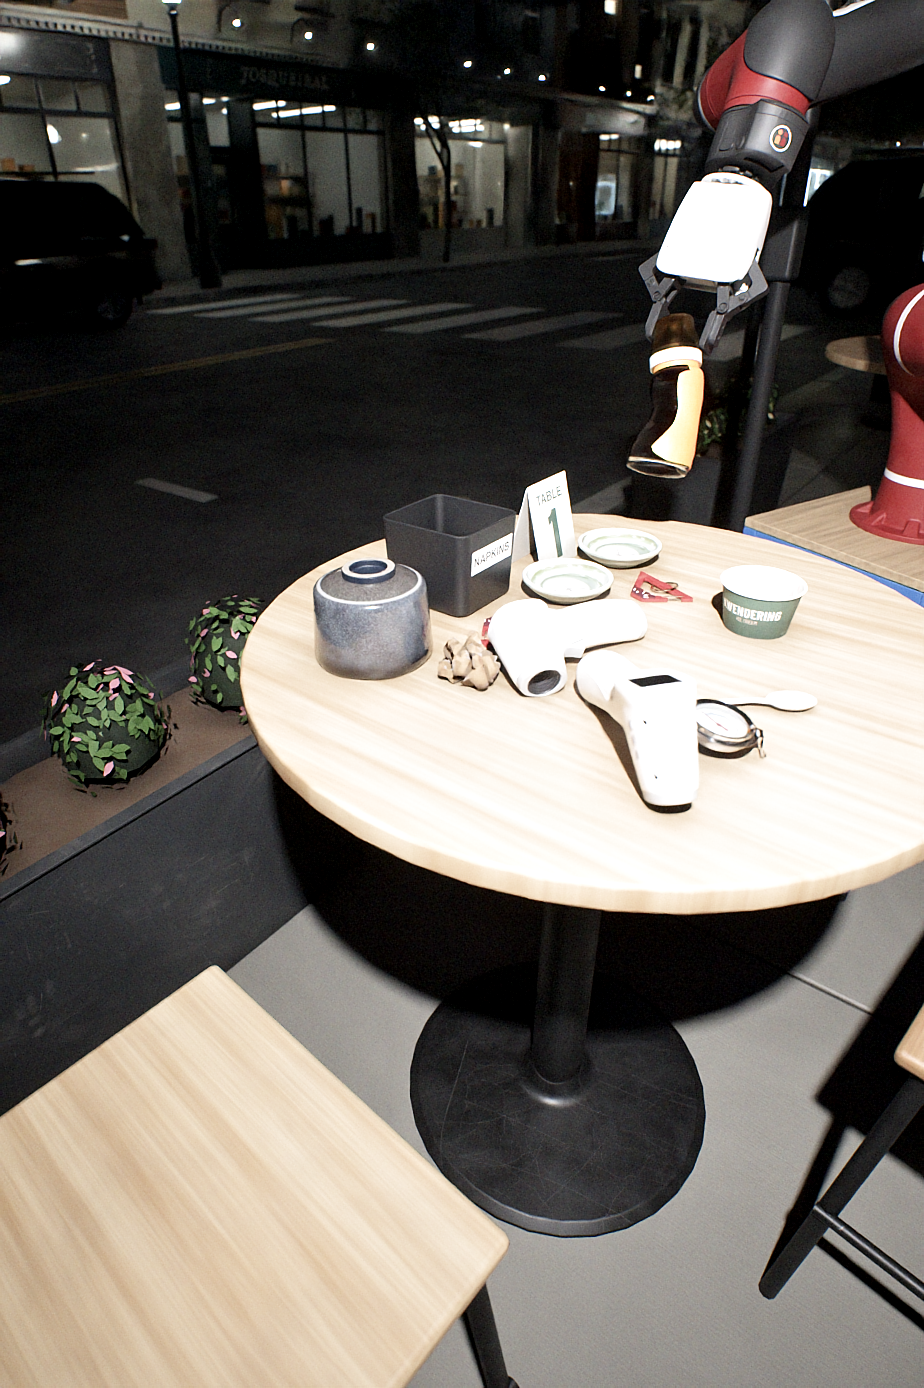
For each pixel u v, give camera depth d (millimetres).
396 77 17700
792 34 795
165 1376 516
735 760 605
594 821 550
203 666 1294
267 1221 595
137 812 1071
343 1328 536
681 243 878
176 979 1259
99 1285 561
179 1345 530
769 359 1514
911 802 558
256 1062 708
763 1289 932
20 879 968
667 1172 1038
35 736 1233
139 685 1189
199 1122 662
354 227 19845
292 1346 528
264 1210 602
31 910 992
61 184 9519
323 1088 686
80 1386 512
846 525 1363
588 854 522
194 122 15650
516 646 683
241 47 15554
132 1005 1199
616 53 25595
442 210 22189
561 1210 1002
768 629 760
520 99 22711
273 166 20384
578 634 720
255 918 1367
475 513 865
